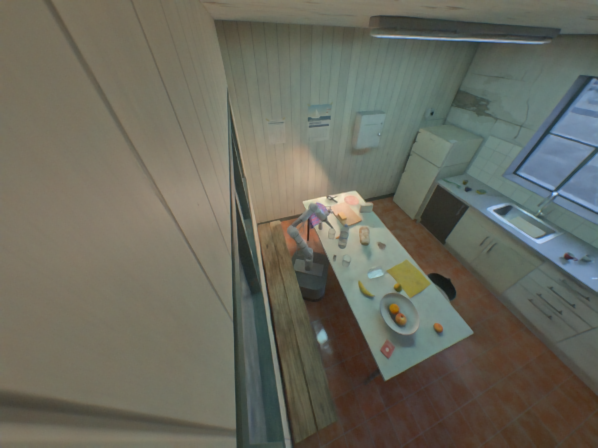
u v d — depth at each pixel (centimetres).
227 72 184.8
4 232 5.4
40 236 6.3
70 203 7.5
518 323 218.4
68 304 6.8
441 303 161.8
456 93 290.2
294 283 201.7
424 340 141.4
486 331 211.5
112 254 9.1
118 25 13.3
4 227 5.5
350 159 298.3
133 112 13.2
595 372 169.4
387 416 161.8
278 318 176.3
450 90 283.5
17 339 5.3
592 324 166.2
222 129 67.9
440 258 281.3
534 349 200.2
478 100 265.3
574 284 172.0
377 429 156.2
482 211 229.7
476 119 271.5
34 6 7.6
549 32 132.8
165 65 21.4
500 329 213.3
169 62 23.0
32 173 6.4
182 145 22.0
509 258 214.7
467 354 195.4
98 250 8.4
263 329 106.0
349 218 232.4
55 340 6.2
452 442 152.2
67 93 8.3
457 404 168.2
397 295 158.6
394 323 147.7
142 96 14.9
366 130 258.2
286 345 161.0
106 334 8.0
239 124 215.7
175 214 16.8
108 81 11.2
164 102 19.1
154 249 12.6
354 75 225.5
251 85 197.5
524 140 228.7
